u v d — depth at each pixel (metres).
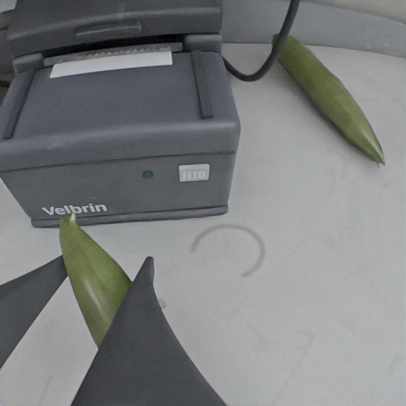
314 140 0.282
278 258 0.224
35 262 0.218
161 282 0.214
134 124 0.162
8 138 0.157
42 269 0.135
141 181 0.190
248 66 0.337
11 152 0.158
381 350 0.186
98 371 0.066
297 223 0.238
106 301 0.137
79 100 0.171
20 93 0.173
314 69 0.283
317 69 0.283
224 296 0.210
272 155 0.271
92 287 0.138
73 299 0.206
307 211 0.244
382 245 0.229
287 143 0.279
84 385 0.061
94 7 0.176
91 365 0.070
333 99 0.270
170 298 0.208
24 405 0.163
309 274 0.217
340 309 0.204
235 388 0.178
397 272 0.216
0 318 0.095
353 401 0.168
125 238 0.230
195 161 0.180
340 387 0.175
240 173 0.261
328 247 0.228
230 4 0.315
